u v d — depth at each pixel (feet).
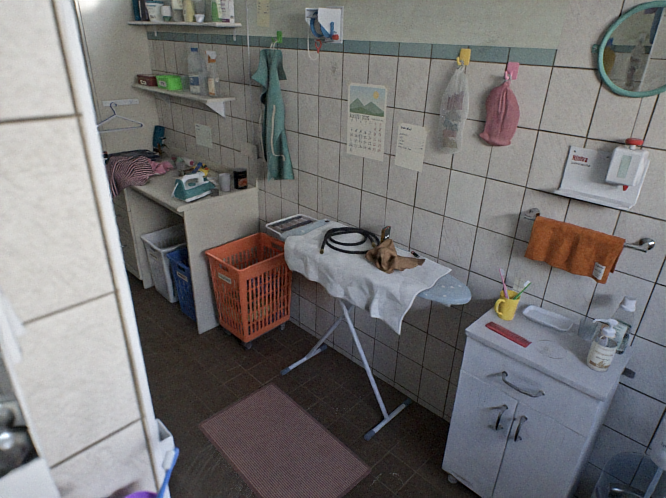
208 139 10.128
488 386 5.346
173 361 8.686
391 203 6.954
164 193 8.767
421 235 6.731
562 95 4.844
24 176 1.427
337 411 7.654
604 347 4.550
